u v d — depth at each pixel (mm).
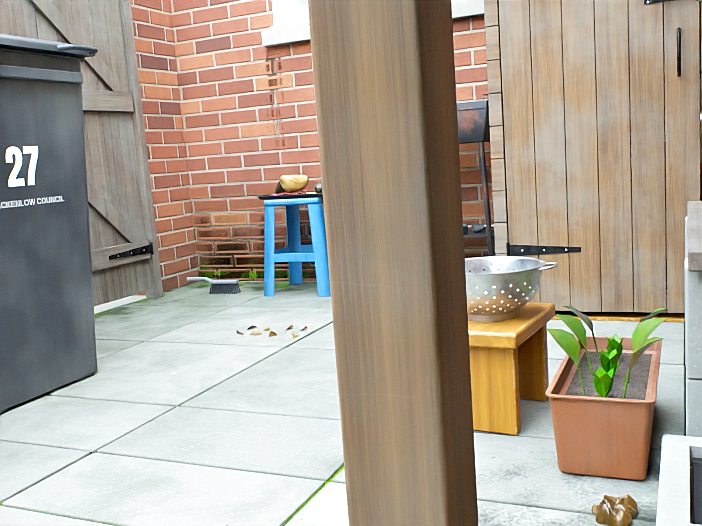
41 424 1938
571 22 2463
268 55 3726
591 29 2442
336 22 279
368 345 296
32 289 2121
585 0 2435
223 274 4050
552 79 2516
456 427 305
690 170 2391
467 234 3178
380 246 287
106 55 3408
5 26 2903
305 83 3669
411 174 277
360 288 293
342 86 283
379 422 300
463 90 3360
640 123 2428
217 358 2463
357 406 302
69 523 1374
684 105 2367
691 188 2398
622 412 1349
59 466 1646
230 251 4007
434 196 280
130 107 3523
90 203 3286
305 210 3784
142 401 2067
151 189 3769
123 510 1412
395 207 282
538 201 2601
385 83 275
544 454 1521
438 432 290
